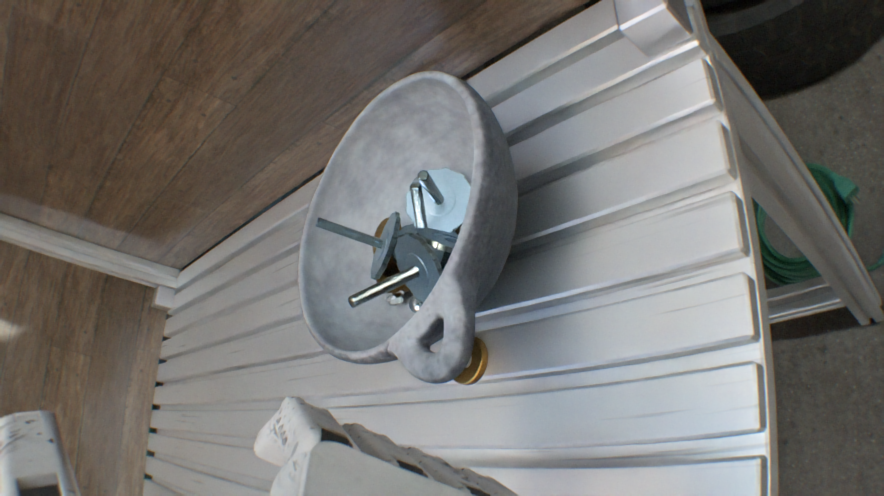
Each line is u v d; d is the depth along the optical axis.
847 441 0.718
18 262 0.656
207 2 0.310
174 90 0.394
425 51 0.351
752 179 0.371
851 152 0.838
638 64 0.261
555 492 0.227
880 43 0.822
